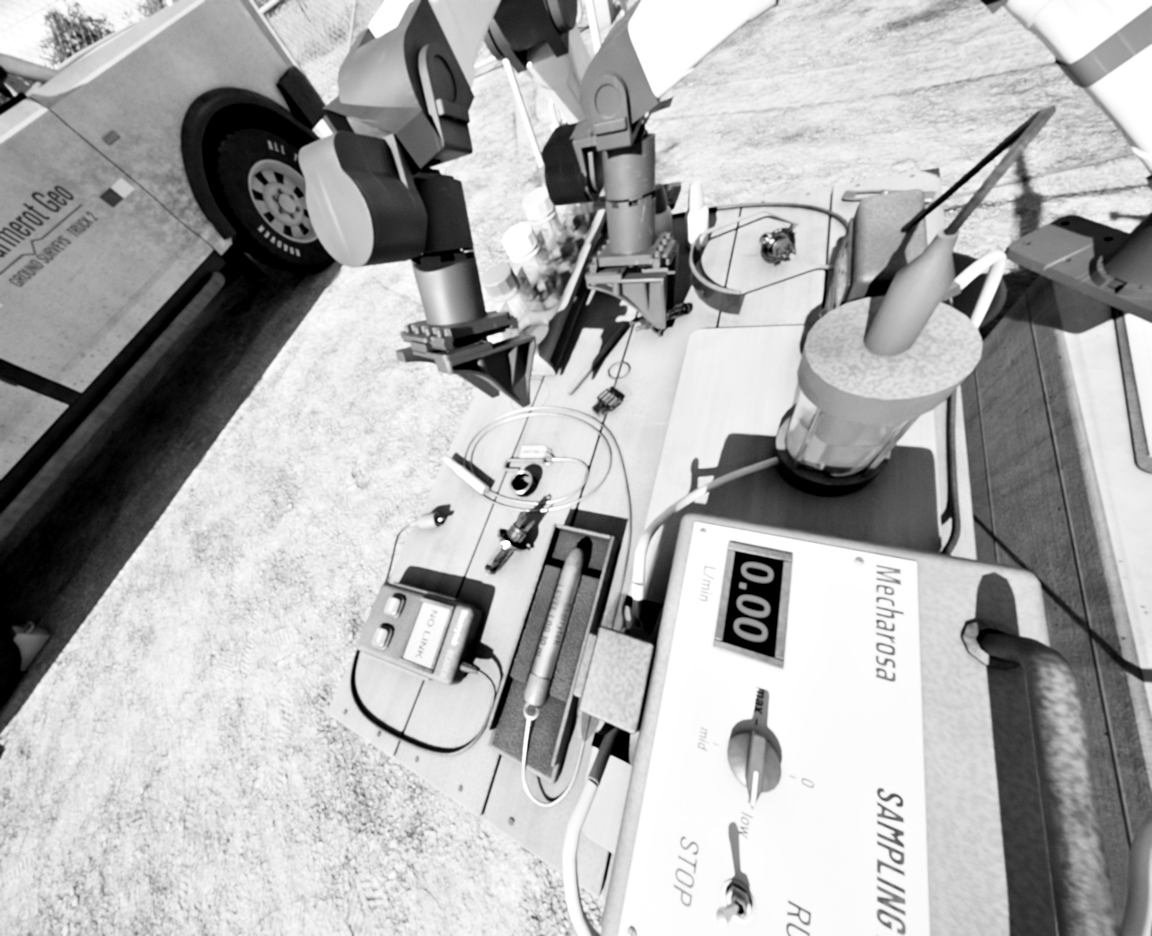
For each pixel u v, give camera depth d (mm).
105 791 1275
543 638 369
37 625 1919
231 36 2061
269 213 2426
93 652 1650
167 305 2000
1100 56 241
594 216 651
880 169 1302
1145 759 329
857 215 301
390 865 877
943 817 161
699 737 201
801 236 525
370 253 243
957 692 176
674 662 220
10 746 1561
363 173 232
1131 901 211
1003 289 720
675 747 202
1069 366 474
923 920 150
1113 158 1024
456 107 258
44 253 1622
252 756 1136
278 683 1224
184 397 2588
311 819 989
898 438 264
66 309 1700
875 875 159
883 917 154
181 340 3170
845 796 173
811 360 249
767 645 207
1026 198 1063
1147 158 270
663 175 1751
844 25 1780
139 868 1101
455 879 820
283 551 1506
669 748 203
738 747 188
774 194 1432
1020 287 960
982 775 162
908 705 178
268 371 2302
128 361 1909
